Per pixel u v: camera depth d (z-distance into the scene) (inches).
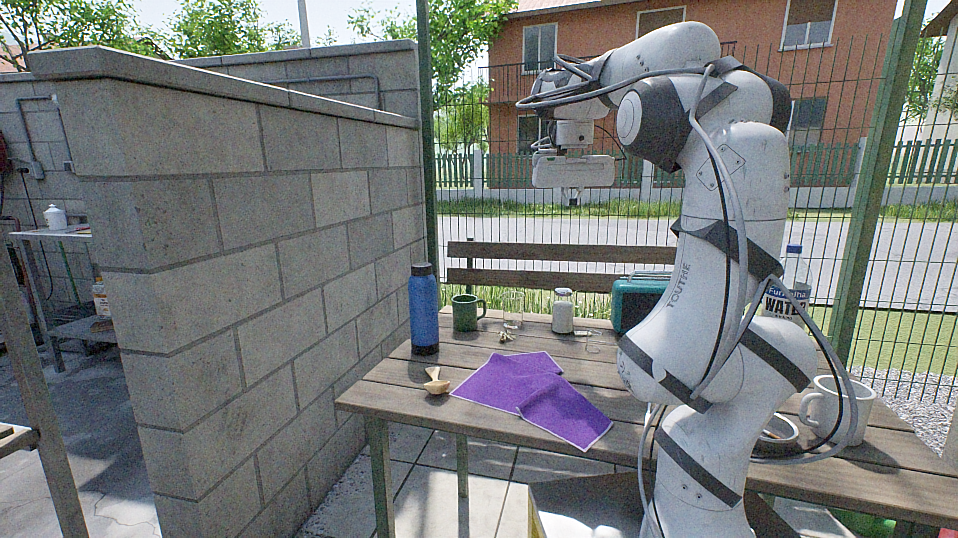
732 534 22.59
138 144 35.95
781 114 21.36
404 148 85.91
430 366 42.18
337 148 63.38
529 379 37.69
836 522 58.99
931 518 24.41
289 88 98.12
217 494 45.50
